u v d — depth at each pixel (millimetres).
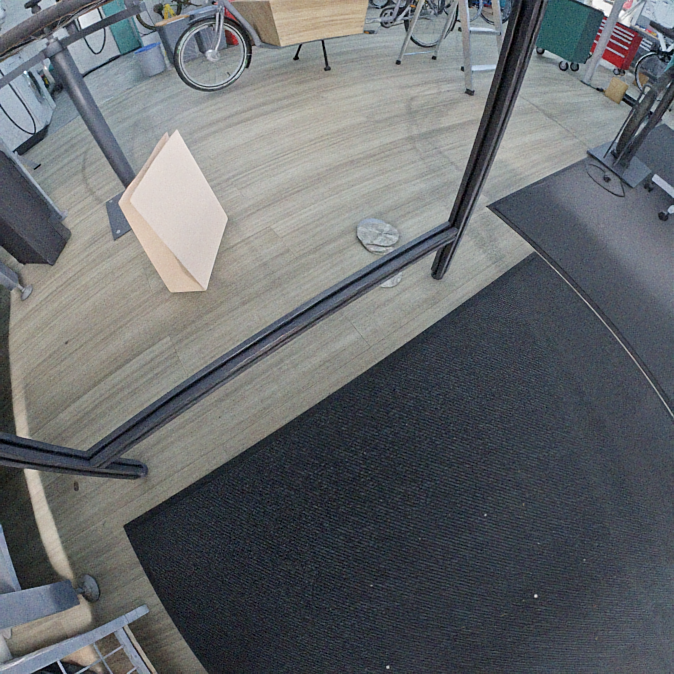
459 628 509
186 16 1649
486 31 1185
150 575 574
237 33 1259
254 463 683
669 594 437
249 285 888
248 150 1197
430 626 517
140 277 929
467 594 541
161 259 770
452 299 846
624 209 1030
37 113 1558
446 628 512
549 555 556
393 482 657
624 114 1643
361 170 1095
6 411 748
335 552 599
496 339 785
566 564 540
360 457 682
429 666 474
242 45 1346
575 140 1285
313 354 794
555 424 684
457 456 672
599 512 580
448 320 817
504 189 1051
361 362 781
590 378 726
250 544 609
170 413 528
